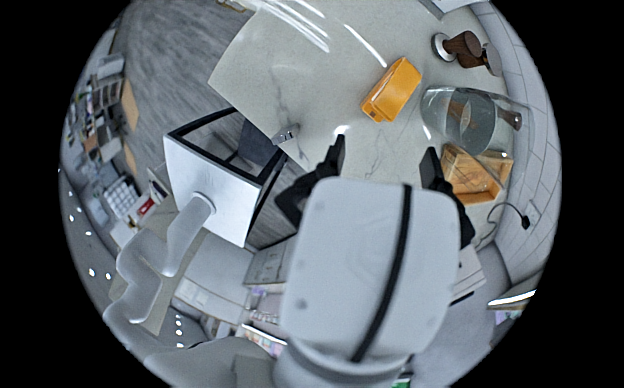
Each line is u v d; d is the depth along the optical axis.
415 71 0.148
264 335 1.003
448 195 0.081
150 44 0.581
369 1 0.114
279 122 0.264
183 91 1.023
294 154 0.299
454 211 0.062
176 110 1.146
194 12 0.510
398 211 0.071
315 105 0.240
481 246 0.455
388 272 0.051
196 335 1.432
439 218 0.062
